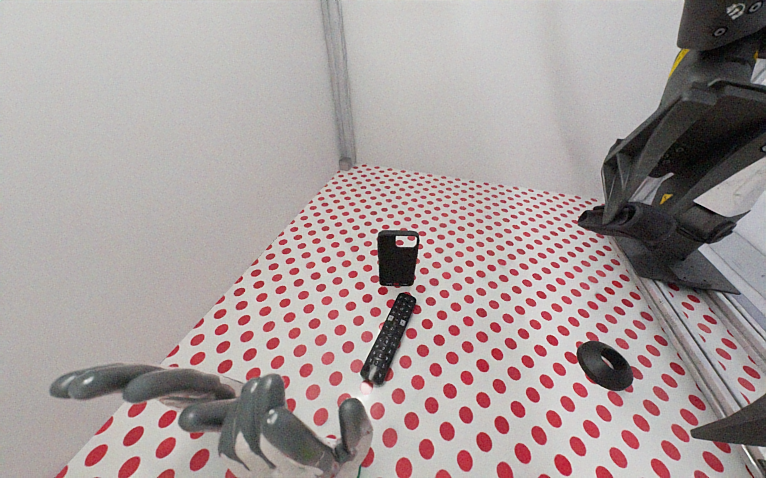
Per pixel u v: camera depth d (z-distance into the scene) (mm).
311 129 672
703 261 566
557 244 642
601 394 383
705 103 185
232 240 480
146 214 330
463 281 537
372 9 623
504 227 686
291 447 153
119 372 165
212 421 187
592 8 538
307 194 715
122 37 275
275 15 478
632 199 789
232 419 174
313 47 612
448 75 683
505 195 814
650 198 751
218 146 413
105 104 272
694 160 254
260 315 456
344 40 680
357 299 491
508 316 477
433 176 890
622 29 549
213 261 447
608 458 326
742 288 1430
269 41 476
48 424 276
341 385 376
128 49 282
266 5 453
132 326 339
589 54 589
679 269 529
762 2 184
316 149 716
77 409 298
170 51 322
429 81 704
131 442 316
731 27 199
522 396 376
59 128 244
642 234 230
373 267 555
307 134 658
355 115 820
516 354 423
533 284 539
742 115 190
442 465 313
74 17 240
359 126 843
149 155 321
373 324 452
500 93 685
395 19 626
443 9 593
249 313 458
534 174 820
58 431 285
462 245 623
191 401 224
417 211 724
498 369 403
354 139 880
